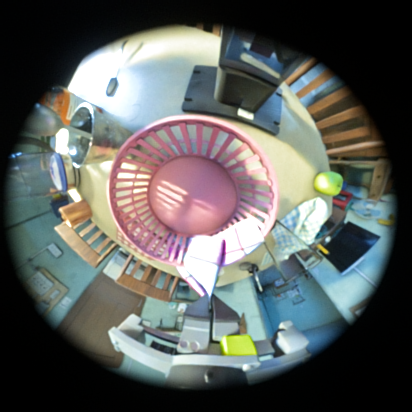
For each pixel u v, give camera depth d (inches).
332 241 16.89
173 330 22.29
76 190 6.46
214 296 3.22
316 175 4.41
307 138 3.17
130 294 31.75
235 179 5.22
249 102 2.36
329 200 5.19
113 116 3.18
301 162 4.29
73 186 5.13
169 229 7.36
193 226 7.30
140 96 2.67
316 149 3.33
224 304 2.42
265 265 10.98
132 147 2.65
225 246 5.61
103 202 7.03
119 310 19.06
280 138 3.84
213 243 5.49
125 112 3.21
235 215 6.28
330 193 3.25
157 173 5.55
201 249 5.38
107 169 5.42
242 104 2.69
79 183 5.97
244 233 4.73
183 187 5.94
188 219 7.02
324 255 17.55
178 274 12.62
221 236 6.36
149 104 3.16
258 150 2.24
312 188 5.06
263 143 4.29
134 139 2.23
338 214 16.60
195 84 2.30
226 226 6.78
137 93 2.47
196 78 2.02
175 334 19.48
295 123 2.89
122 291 29.82
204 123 2.16
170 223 7.30
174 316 34.10
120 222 4.23
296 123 2.86
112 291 25.47
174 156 4.76
